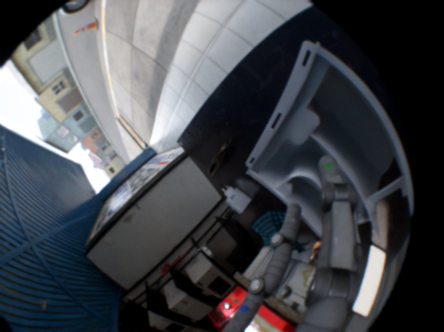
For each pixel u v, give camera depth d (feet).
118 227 4.259
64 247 2.969
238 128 0.804
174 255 5.049
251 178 1.089
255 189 1.150
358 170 0.202
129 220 4.409
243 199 1.314
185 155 5.157
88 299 2.375
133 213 4.469
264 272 0.253
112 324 2.263
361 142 0.167
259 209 1.324
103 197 9.983
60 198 4.175
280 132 0.338
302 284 0.996
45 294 1.022
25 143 2.074
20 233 1.202
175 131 6.280
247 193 1.304
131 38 2.249
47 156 3.919
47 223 2.640
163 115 5.841
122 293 7.907
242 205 1.288
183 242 5.053
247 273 1.880
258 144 0.433
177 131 6.143
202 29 1.334
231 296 1.823
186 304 3.517
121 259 4.218
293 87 0.184
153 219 4.707
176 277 4.045
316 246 0.681
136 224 4.491
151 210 4.693
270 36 0.183
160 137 8.248
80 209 5.780
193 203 5.236
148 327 3.200
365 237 0.258
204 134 1.137
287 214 0.311
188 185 5.183
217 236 5.721
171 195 4.953
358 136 0.170
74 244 3.665
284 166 0.571
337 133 0.244
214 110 0.828
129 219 4.410
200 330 3.741
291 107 0.243
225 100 0.692
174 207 4.981
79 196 6.381
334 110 0.217
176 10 0.886
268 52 0.266
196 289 4.343
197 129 1.152
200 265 4.183
